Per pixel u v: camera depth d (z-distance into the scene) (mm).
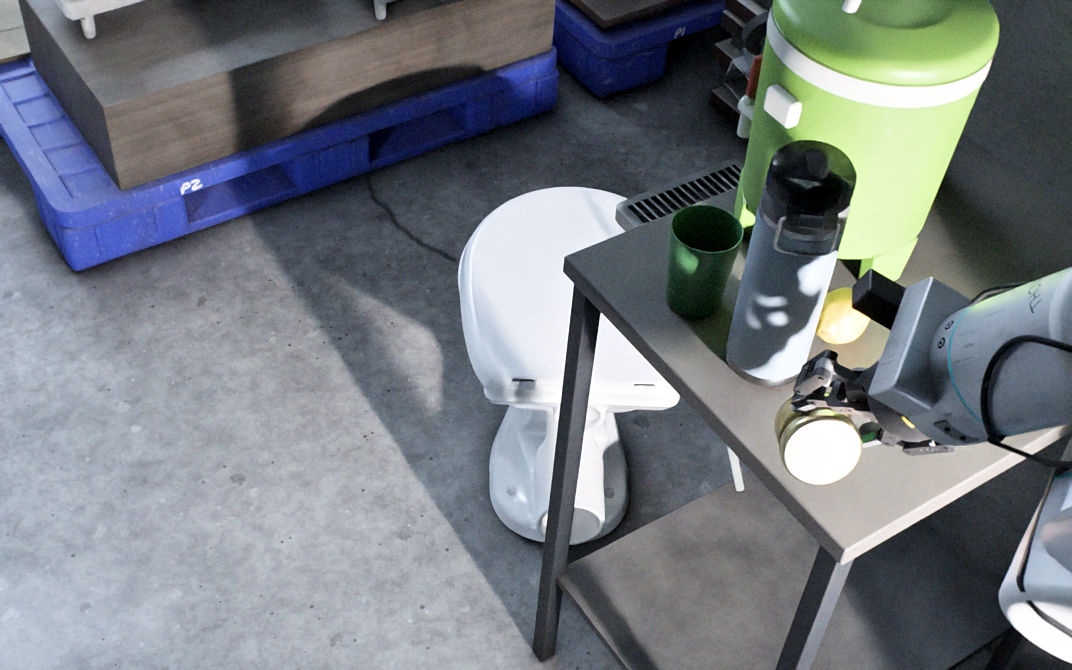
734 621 1820
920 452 1132
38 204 2554
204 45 2477
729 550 1902
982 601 1869
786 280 1217
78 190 2464
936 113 1263
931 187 1360
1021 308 871
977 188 1577
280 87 2519
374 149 2799
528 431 2191
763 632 1810
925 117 1262
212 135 2499
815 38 1243
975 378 910
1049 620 835
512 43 2794
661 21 2984
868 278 1094
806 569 1888
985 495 1940
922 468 1268
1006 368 879
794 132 1315
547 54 2864
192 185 2525
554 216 2065
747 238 1487
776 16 1287
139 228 2523
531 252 2004
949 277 1462
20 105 2631
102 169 2503
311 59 2519
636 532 1914
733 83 2101
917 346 961
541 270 1977
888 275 1433
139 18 2526
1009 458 1288
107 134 2376
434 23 2637
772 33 1300
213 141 2509
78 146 2554
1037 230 1529
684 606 1832
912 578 1888
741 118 1536
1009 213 1547
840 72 1239
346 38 2535
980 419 932
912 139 1280
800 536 1928
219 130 2501
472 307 1917
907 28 1244
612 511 2174
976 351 907
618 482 2221
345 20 2565
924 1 1279
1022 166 1661
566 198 2098
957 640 1821
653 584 1854
